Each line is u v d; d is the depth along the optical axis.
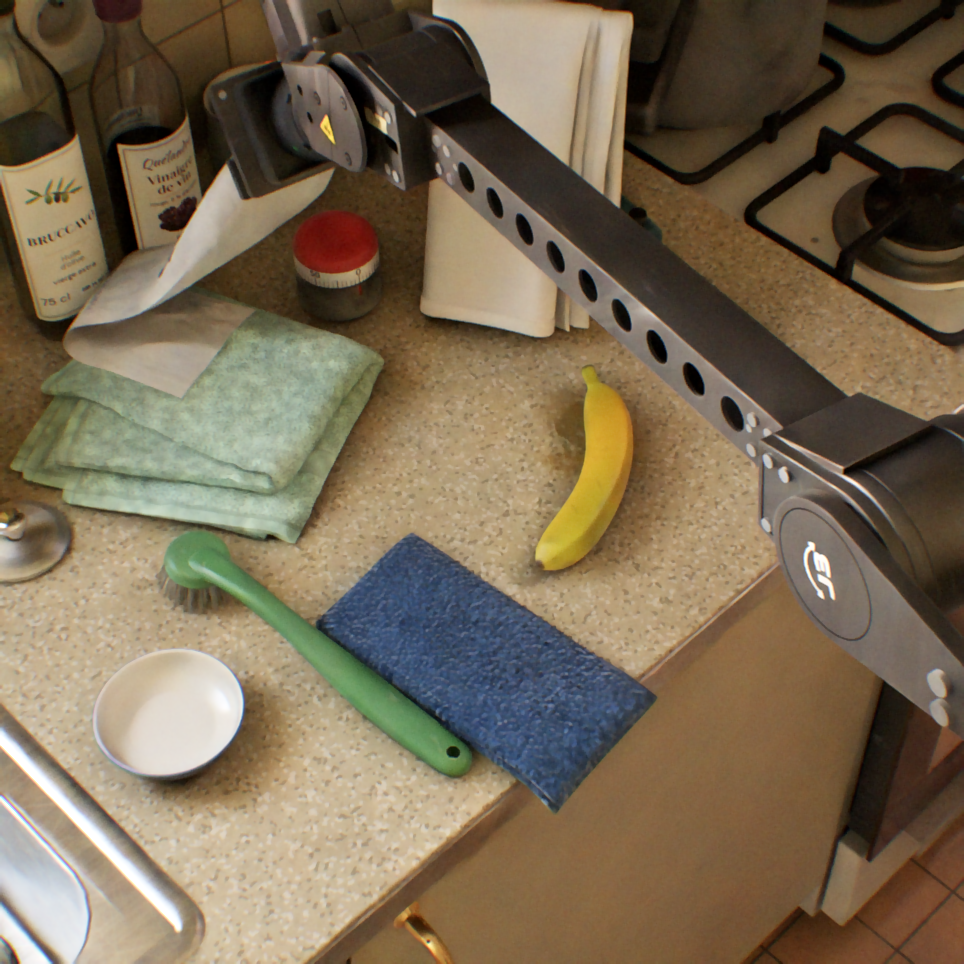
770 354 0.757
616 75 1.246
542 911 1.364
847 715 1.653
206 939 1.047
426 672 1.151
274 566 1.220
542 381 1.326
